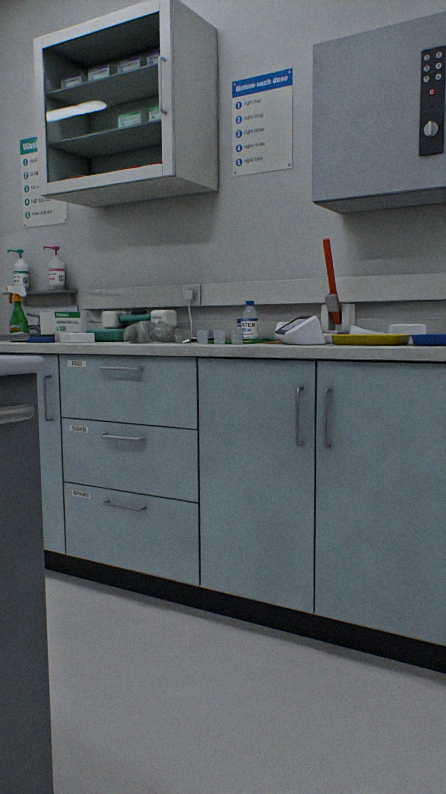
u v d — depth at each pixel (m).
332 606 1.847
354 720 1.554
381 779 1.352
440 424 1.639
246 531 1.972
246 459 1.947
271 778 1.357
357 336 1.811
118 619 2.101
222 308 2.630
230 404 1.957
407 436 1.686
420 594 1.710
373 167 1.988
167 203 2.718
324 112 2.051
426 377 1.646
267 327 2.510
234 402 1.949
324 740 1.480
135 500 2.190
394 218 2.236
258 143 2.470
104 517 2.272
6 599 0.969
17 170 3.153
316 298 2.361
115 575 2.354
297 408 1.802
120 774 1.373
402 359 1.653
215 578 2.050
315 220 2.386
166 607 2.187
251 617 2.066
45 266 3.120
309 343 1.870
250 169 2.499
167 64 2.266
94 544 2.311
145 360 2.108
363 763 1.401
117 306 2.849
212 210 2.608
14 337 0.936
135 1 2.699
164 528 2.137
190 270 2.692
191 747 1.460
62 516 2.381
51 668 1.802
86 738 1.495
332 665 1.806
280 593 1.932
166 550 2.142
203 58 2.431
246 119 2.486
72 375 2.284
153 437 2.123
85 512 2.318
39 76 2.581
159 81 2.245
